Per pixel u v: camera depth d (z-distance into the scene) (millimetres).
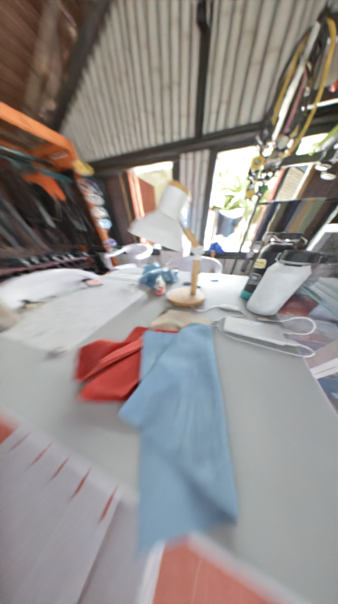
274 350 286
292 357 270
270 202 1077
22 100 1210
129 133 1256
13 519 250
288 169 1087
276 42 781
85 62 1037
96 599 118
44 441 165
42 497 270
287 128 682
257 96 920
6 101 1180
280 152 717
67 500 265
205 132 1102
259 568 102
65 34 983
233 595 322
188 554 364
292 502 126
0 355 280
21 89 1150
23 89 1152
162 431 170
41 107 1221
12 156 1410
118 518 153
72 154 1320
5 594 198
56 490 276
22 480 288
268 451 155
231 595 322
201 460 146
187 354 273
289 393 210
